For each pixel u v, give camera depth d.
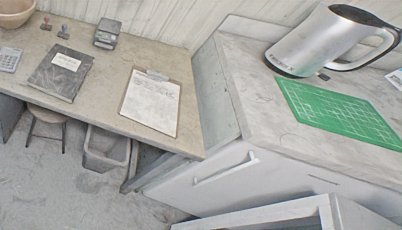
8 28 1.105
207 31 1.013
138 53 1.053
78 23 1.196
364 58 0.643
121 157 1.182
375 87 0.784
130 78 0.927
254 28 0.919
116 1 1.064
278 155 0.655
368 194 0.639
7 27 1.083
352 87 0.774
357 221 0.513
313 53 0.698
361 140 0.617
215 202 1.013
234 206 0.976
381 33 0.602
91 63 0.938
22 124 1.575
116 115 0.795
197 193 1.012
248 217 0.759
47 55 0.950
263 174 0.744
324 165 0.585
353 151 0.593
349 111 0.690
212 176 0.865
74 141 1.513
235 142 0.700
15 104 1.345
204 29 1.012
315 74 0.809
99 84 0.894
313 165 0.634
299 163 0.648
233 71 0.786
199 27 1.013
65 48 0.992
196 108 0.845
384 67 0.854
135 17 1.089
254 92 0.720
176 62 1.028
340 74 0.820
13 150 1.437
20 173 1.341
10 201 1.233
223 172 0.760
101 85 0.891
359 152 0.592
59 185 1.310
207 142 0.786
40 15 1.223
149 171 0.975
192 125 0.790
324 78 0.726
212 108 0.822
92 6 1.129
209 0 0.918
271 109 0.675
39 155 1.427
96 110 0.804
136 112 0.805
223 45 0.894
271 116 0.656
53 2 1.194
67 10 1.199
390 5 0.736
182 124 0.789
